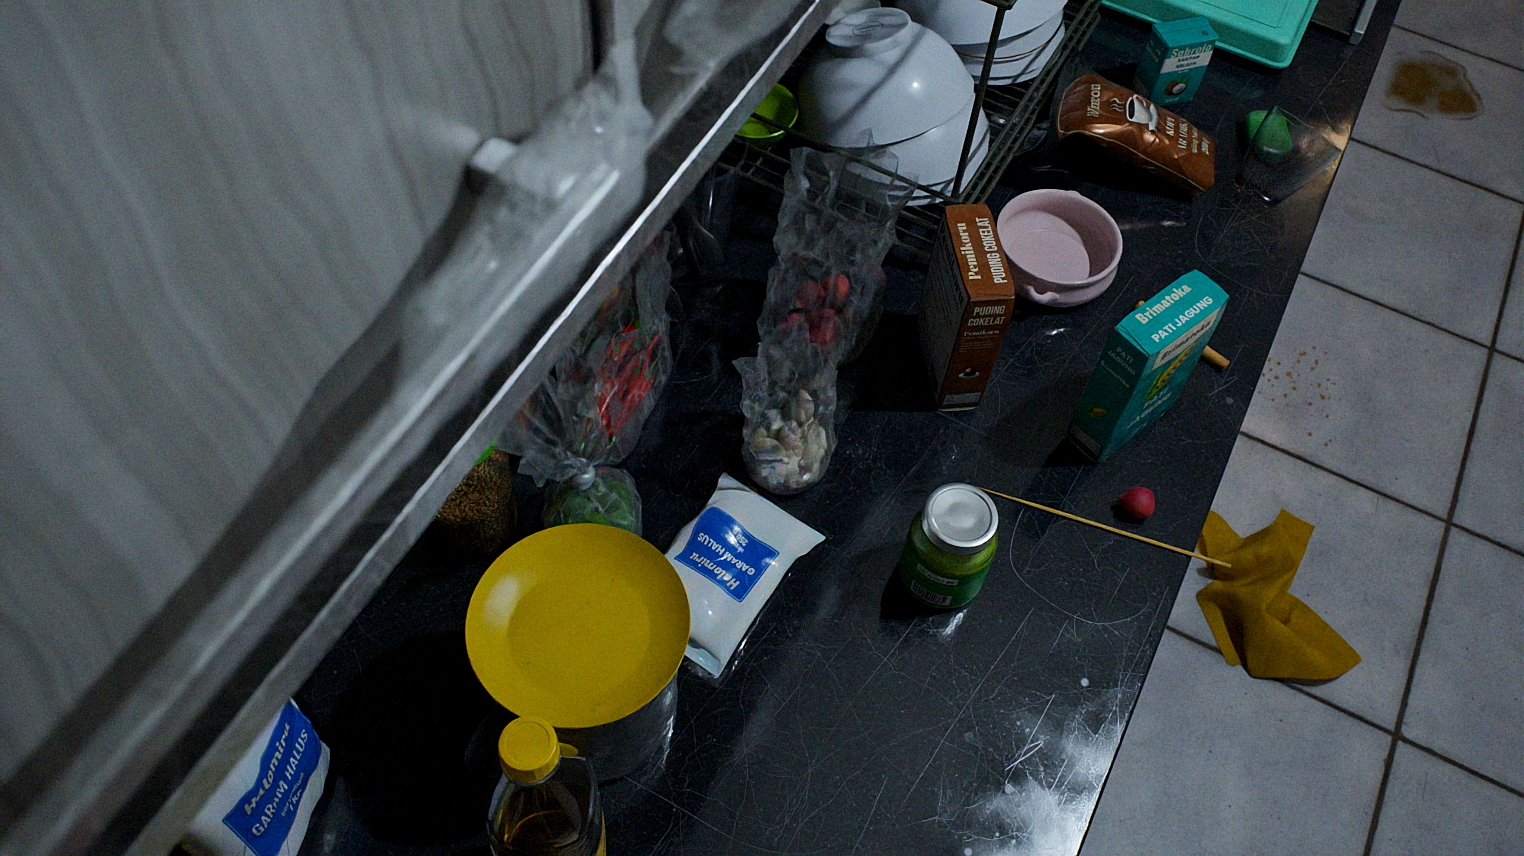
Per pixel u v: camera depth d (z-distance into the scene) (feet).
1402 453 7.078
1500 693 6.299
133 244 0.746
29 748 0.854
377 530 1.218
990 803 3.180
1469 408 7.278
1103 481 3.730
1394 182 8.276
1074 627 3.462
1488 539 6.802
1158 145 4.235
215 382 0.869
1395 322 7.607
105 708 0.911
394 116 0.926
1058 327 4.044
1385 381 7.354
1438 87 8.819
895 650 3.395
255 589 0.819
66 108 0.663
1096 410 3.623
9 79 0.626
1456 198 8.226
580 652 2.904
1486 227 8.095
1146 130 4.231
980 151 4.231
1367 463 7.027
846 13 4.672
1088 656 3.417
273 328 0.902
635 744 3.029
